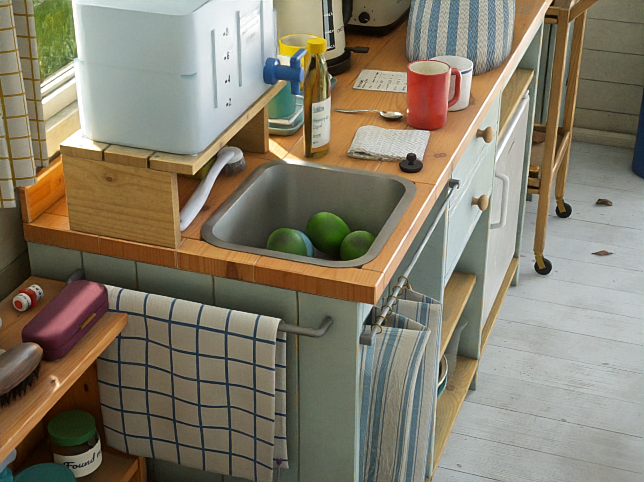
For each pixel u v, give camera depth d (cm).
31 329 158.7
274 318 163.2
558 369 293.4
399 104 216.4
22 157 155.5
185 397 172.5
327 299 163.3
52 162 179.7
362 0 245.7
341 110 213.1
